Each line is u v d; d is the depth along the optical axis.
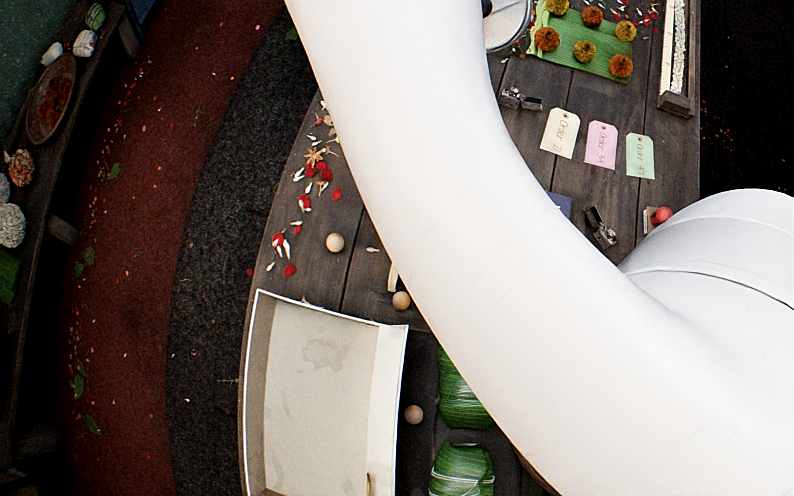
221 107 0.856
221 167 0.819
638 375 0.066
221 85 0.868
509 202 0.073
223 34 0.895
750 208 0.128
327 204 0.504
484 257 0.072
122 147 0.512
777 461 0.064
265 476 0.289
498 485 0.492
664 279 0.094
